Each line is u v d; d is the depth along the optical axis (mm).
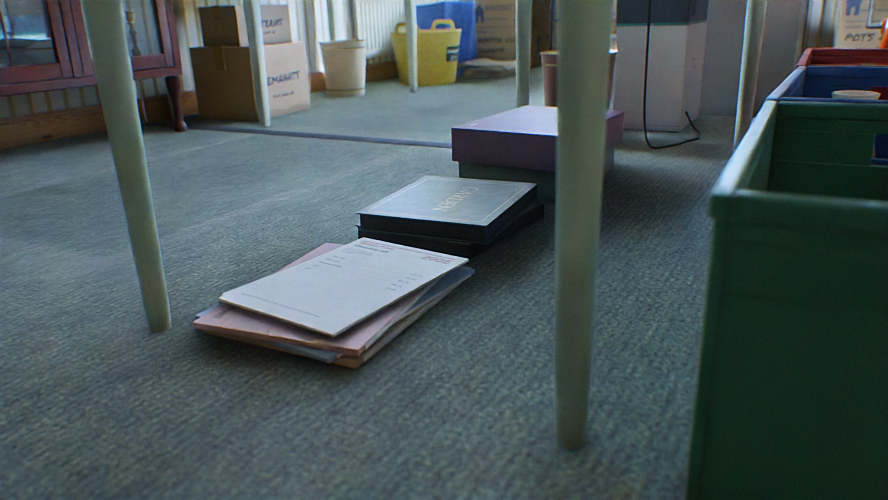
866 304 462
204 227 1371
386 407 730
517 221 1268
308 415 720
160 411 737
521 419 701
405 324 905
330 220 1390
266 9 2737
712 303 510
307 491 606
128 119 827
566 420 642
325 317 860
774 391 509
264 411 730
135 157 843
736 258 492
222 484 619
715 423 538
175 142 2306
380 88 3691
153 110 2765
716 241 495
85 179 1816
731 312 506
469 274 1043
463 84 3752
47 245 1293
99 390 782
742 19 2346
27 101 2341
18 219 1469
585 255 585
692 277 1046
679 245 1184
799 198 461
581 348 616
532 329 895
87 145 2304
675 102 2150
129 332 924
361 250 1096
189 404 748
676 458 634
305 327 841
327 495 600
